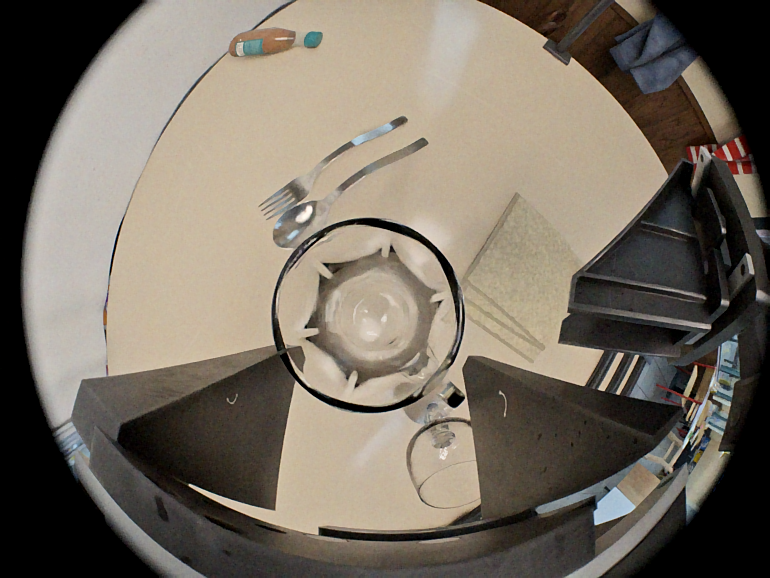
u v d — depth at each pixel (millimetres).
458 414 296
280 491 295
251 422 54
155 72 123
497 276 283
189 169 258
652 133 482
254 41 200
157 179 254
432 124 273
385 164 258
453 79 269
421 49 263
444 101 271
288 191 266
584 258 292
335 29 253
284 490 295
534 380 64
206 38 162
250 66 250
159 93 172
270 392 71
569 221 288
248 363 60
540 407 52
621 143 286
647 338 74
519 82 272
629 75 341
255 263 274
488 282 282
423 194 278
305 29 249
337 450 292
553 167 283
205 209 265
